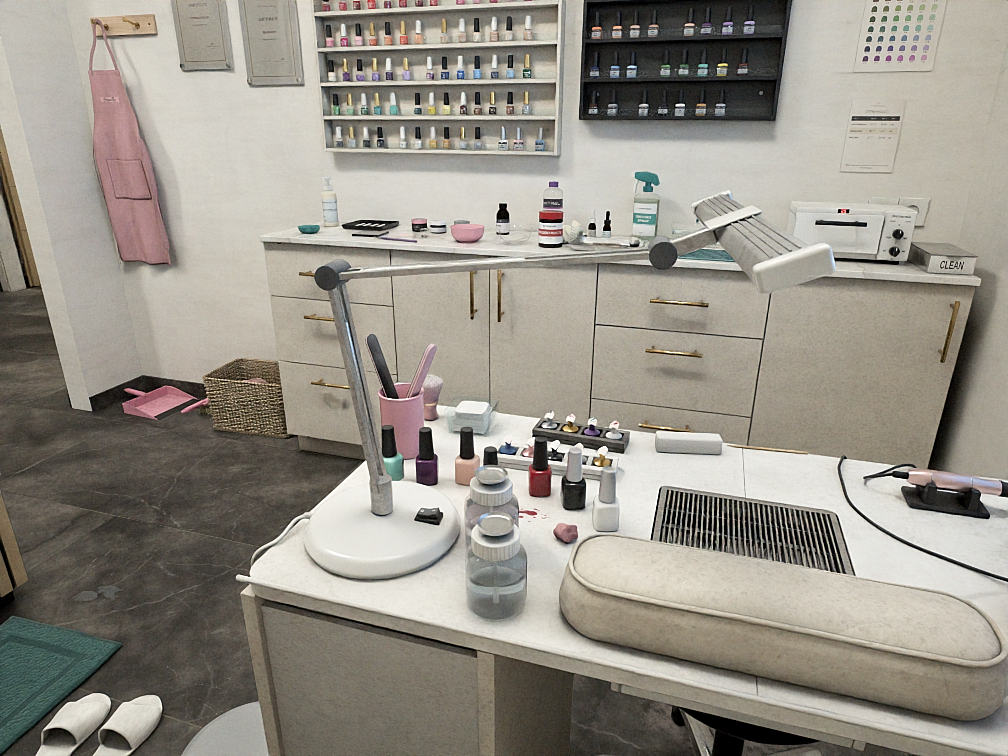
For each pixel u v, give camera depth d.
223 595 1.824
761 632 0.555
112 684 1.529
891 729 0.518
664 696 0.739
